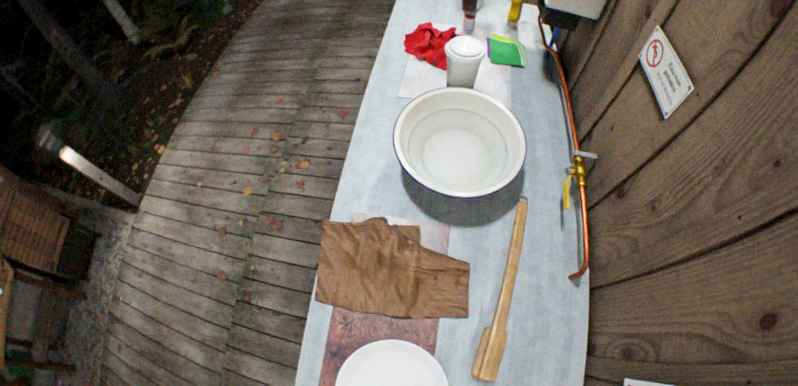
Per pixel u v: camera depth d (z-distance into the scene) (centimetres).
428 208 64.4
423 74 80.5
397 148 59.2
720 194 24.2
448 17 92.8
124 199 164.9
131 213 174.8
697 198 28.7
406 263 56.4
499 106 63.0
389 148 71.0
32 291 144.9
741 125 20.2
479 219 62.8
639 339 35.9
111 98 218.1
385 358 51.1
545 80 79.0
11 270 77.1
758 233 17.3
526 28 89.9
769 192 15.7
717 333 20.6
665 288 32.8
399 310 55.0
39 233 105.2
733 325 18.4
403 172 68.2
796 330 9.3
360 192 66.6
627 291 42.6
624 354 38.6
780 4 9.2
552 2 54.9
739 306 18.3
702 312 24.2
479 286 57.1
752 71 17.0
